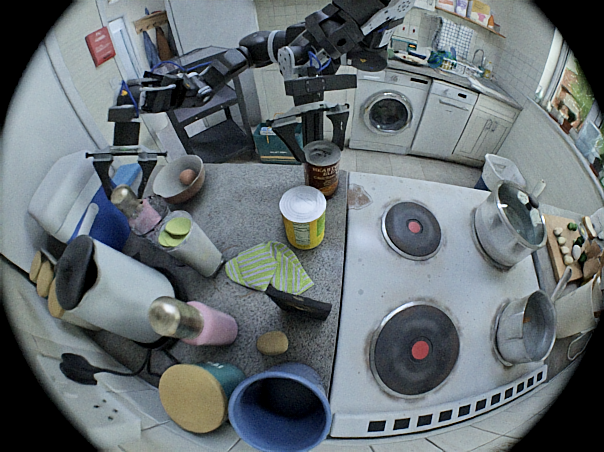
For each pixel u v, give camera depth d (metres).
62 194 0.228
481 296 0.328
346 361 0.299
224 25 1.288
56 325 0.193
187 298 0.352
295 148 0.366
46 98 0.221
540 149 0.872
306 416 0.215
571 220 0.345
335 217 0.445
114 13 1.010
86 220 0.291
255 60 0.477
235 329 0.310
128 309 0.212
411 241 0.412
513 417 0.101
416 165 1.804
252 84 1.834
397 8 0.203
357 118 1.654
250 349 0.303
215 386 0.177
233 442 0.163
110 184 0.294
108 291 0.182
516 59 0.842
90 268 0.233
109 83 0.851
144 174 0.323
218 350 0.300
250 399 0.199
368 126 1.653
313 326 0.324
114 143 0.261
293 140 0.360
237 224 0.448
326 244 0.411
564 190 0.650
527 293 0.300
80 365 0.102
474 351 0.265
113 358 0.257
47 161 0.301
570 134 0.553
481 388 0.212
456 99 1.223
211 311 0.253
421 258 0.392
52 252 0.342
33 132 0.213
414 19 1.127
